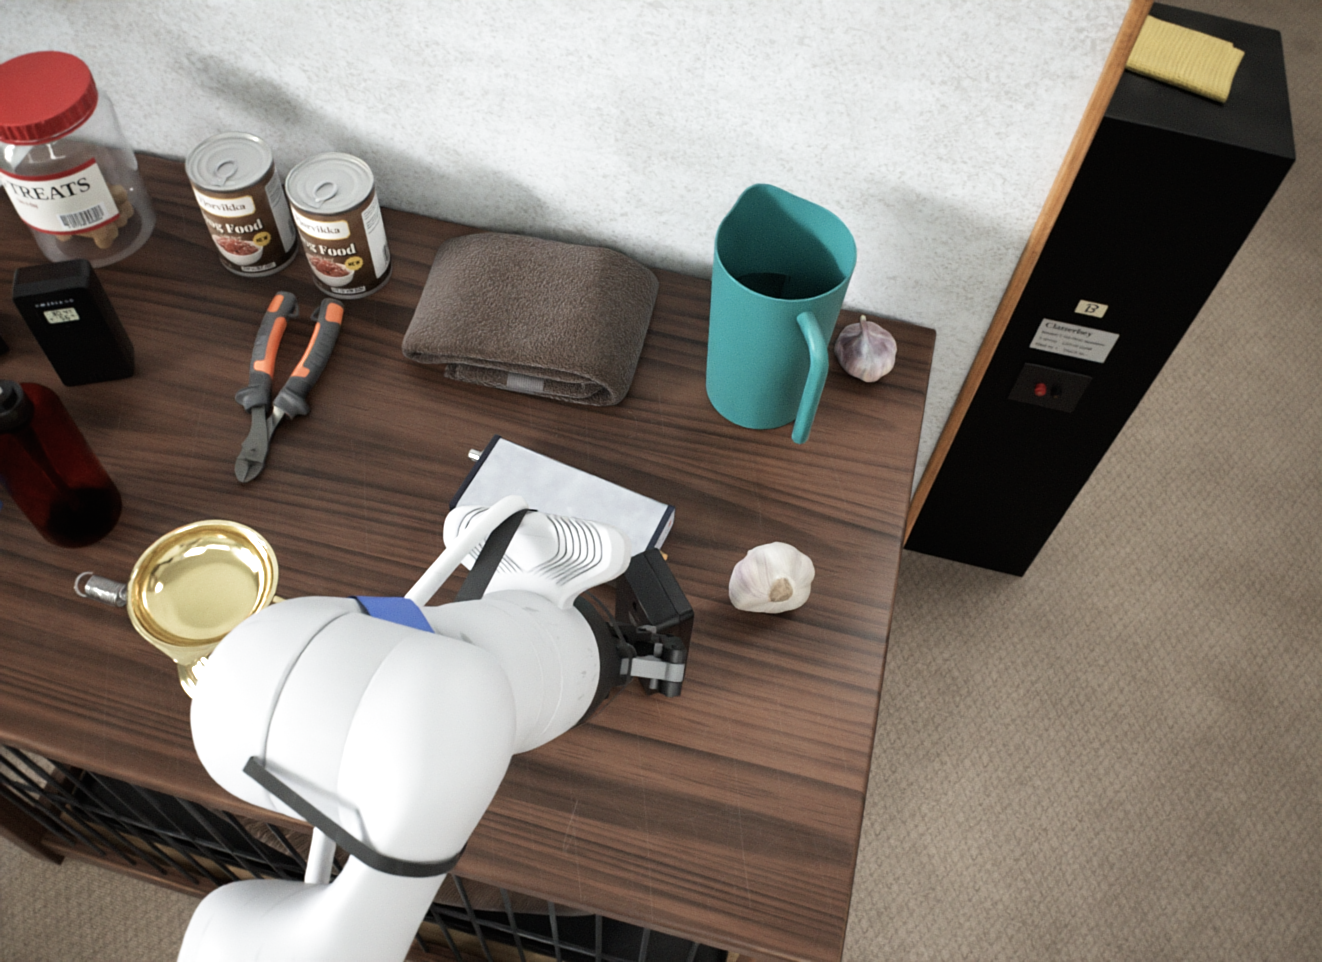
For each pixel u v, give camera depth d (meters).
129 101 1.128
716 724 0.858
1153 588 1.744
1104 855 1.519
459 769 0.354
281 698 0.357
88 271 0.918
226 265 1.077
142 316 1.046
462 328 1.003
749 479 0.980
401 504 0.950
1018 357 1.351
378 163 1.114
